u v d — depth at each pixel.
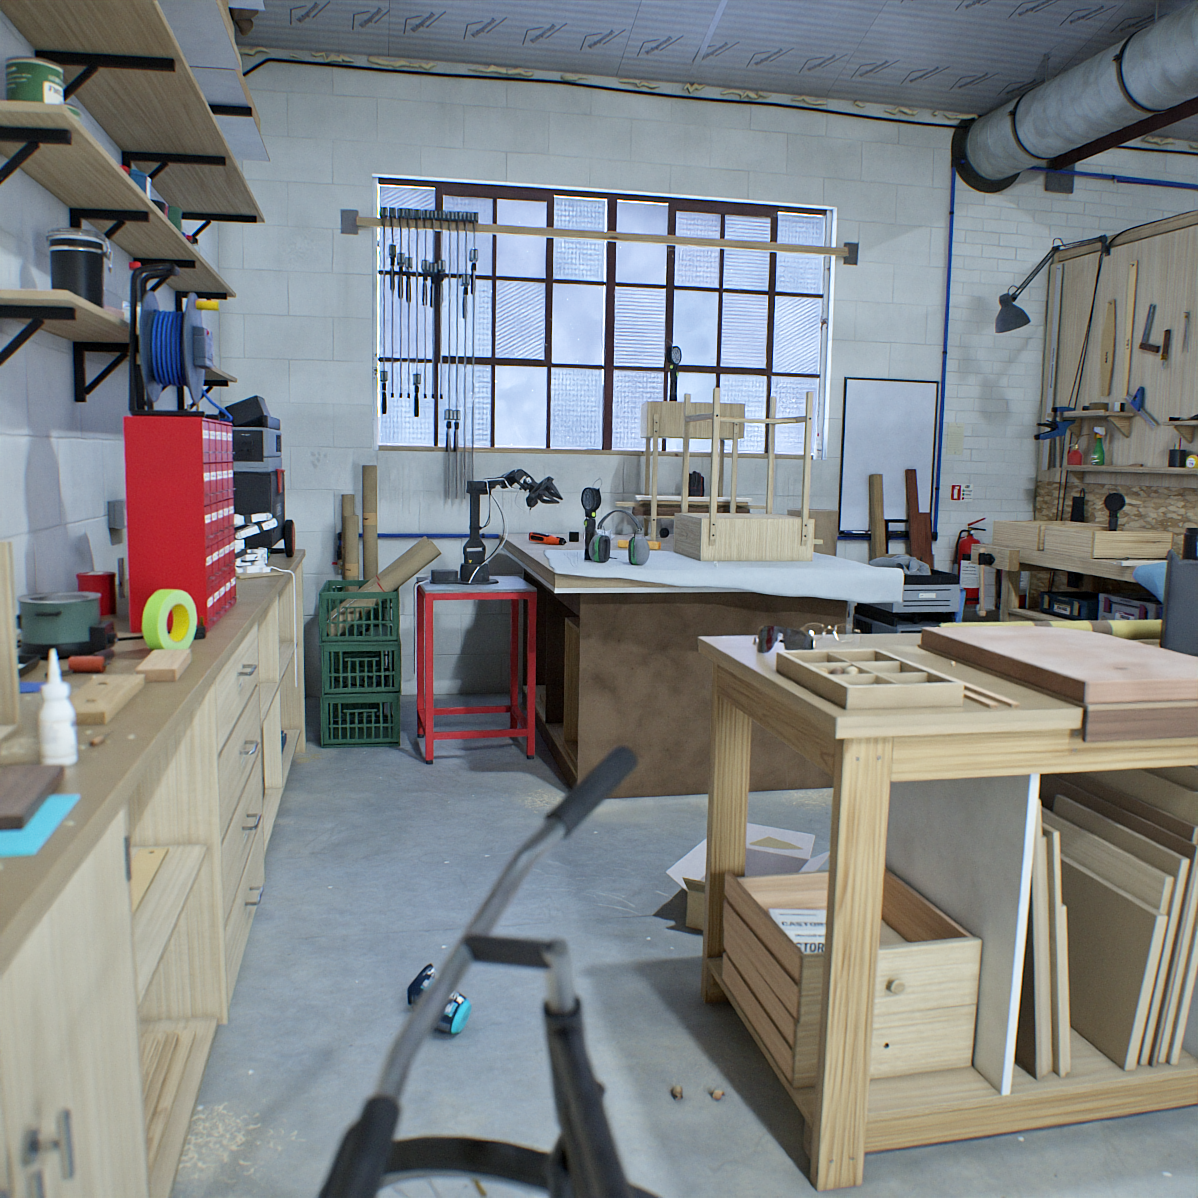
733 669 2.278
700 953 2.856
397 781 4.309
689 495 5.812
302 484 5.609
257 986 2.616
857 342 6.129
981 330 6.276
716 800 2.522
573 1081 0.843
